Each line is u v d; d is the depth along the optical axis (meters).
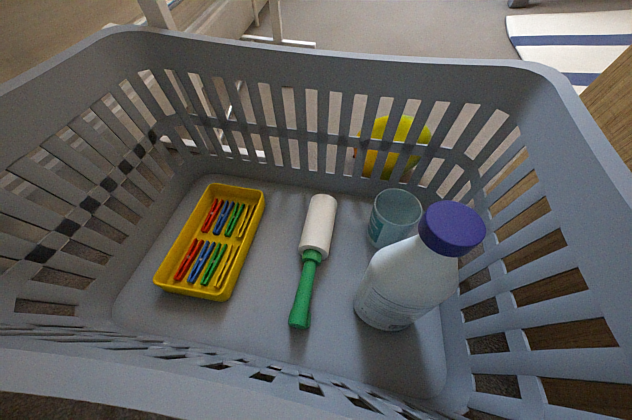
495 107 0.357
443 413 0.286
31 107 0.307
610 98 0.303
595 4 1.002
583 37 0.870
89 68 0.356
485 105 0.361
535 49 0.842
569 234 0.241
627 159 0.273
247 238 0.436
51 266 0.335
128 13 0.541
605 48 0.828
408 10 1.069
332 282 0.423
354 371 0.354
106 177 0.381
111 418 0.338
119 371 0.147
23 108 0.301
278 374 0.232
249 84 0.406
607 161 0.235
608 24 0.899
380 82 0.366
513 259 0.389
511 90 0.339
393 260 0.246
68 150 0.338
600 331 0.271
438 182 0.460
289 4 1.119
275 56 0.369
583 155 0.248
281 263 0.442
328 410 0.139
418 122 0.396
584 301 0.220
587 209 0.233
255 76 0.395
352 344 0.372
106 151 0.379
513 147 0.332
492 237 0.327
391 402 0.245
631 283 0.198
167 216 0.490
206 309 0.400
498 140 0.360
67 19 0.448
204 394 0.140
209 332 0.382
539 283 0.340
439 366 0.359
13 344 0.170
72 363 0.150
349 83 0.374
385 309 0.305
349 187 0.517
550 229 0.258
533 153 0.300
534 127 0.309
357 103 0.723
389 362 0.360
